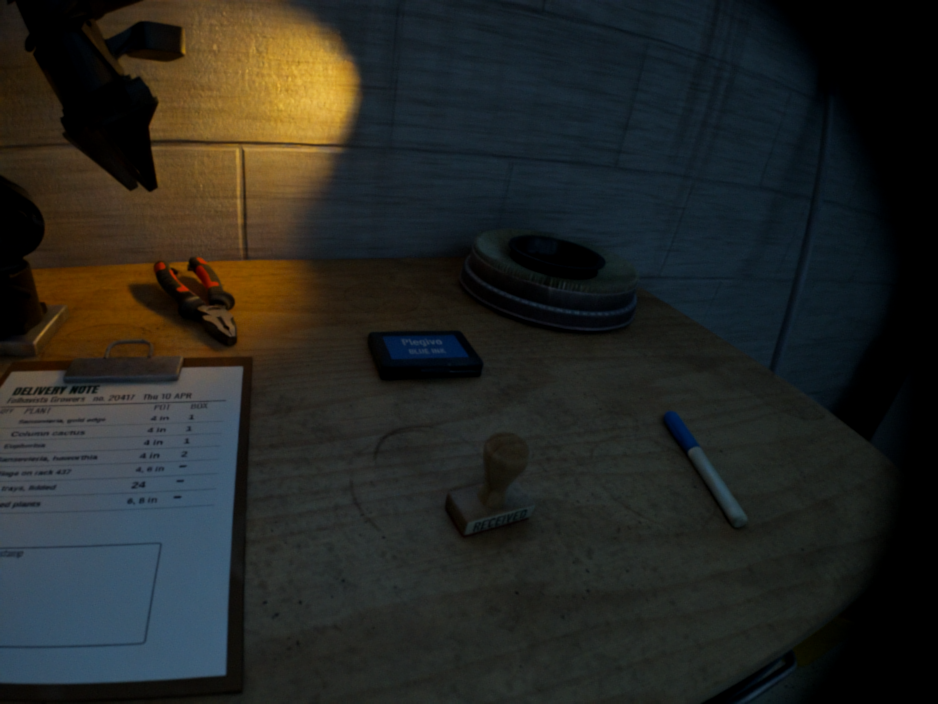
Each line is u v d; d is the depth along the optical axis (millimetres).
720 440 430
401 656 246
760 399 499
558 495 355
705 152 817
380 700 227
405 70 617
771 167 880
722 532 334
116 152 402
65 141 548
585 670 245
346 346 511
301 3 541
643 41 675
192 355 469
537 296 582
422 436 398
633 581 295
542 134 719
